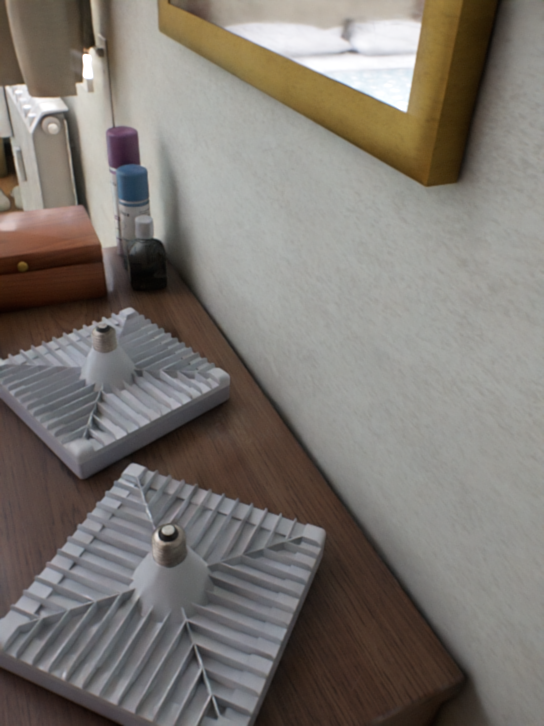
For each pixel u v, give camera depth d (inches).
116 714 17.81
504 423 16.43
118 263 40.88
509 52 13.78
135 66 40.50
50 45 41.93
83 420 26.48
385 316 20.42
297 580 20.81
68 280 35.93
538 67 13.19
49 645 18.71
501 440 16.67
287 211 25.22
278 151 24.81
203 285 37.32
